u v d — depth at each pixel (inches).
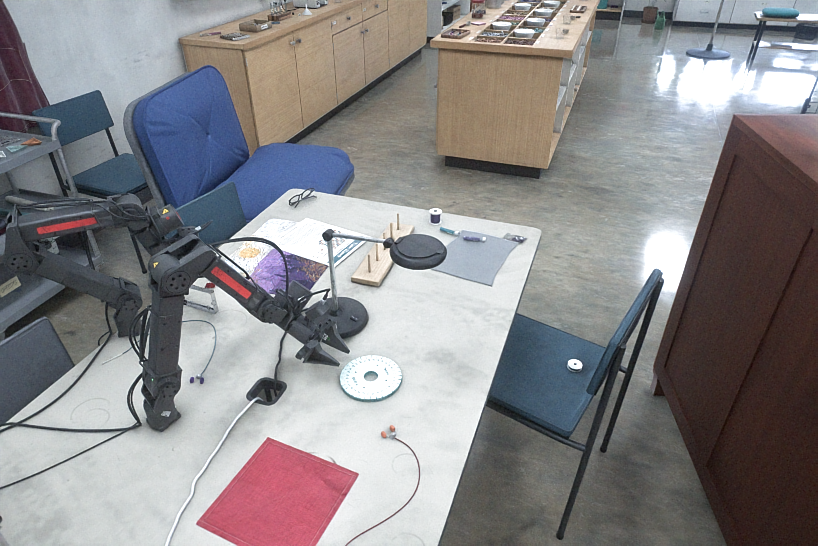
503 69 146.43
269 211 83.74
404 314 63.44
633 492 77.79
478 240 75.95
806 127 64.81
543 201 148.98
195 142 103.40
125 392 53.98
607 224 138.69
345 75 202.21
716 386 71.15
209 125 109.06
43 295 105.07
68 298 115.17
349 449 48.32
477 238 75.82
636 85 233.09
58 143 102.50
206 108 107.53
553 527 73.62
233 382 54.93
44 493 45.16
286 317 54.37
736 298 67.06
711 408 72.27
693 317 78.20
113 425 50.71
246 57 147.45
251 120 156.22
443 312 63.69
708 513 75.23
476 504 76.36
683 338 81.17
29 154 97.69
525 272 70.16
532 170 159.69
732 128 68.96
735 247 67.70
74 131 118.83
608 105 212.65
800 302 55.23
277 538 41.79
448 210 145.23
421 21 265.27
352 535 41.97
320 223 80.28
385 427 50.24
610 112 206.18
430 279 69.04
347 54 200.68
